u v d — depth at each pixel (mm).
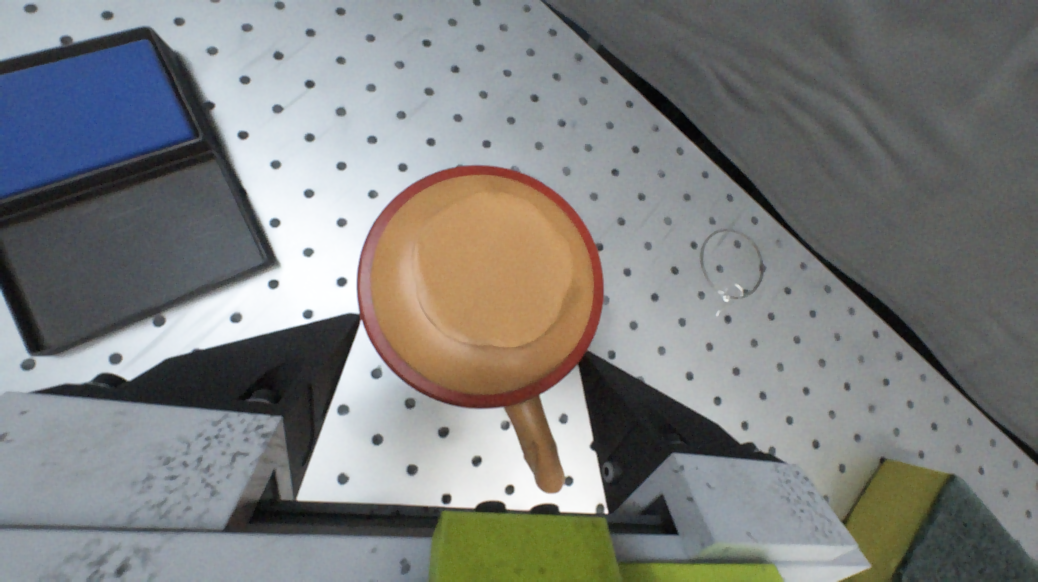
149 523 51
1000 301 216
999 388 251
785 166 239
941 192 189
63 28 196
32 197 169
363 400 194
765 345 245
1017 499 264
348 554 54
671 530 87
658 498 93
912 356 266
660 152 254
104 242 181
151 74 187
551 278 107
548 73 247
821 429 243
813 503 90
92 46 185
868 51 172
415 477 193
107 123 180
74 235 179
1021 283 201
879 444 249
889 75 173
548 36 252
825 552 84
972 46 150
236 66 209
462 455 199
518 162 233
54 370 172
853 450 245
